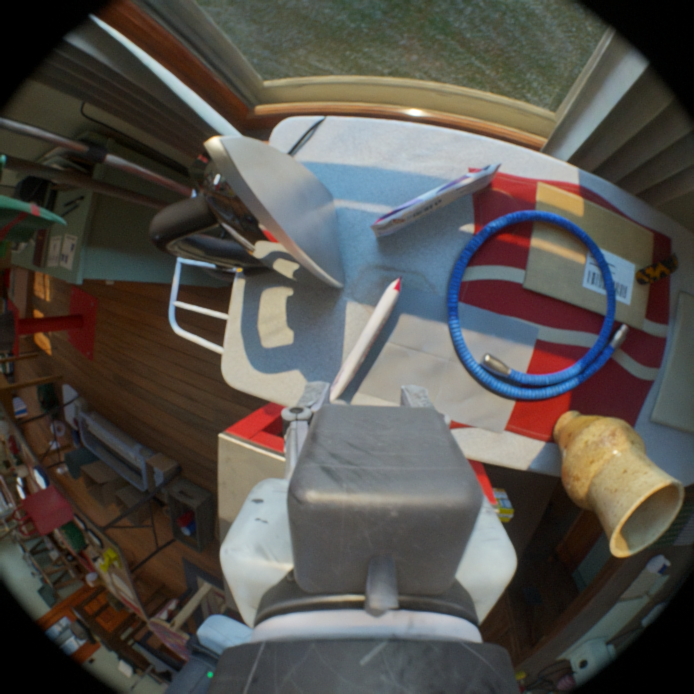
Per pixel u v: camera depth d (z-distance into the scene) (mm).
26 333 1228
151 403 1575
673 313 220
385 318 280
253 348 356
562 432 247
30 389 2247
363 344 279
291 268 223
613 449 164
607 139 215
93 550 911
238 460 373
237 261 292
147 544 1876
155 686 1563
